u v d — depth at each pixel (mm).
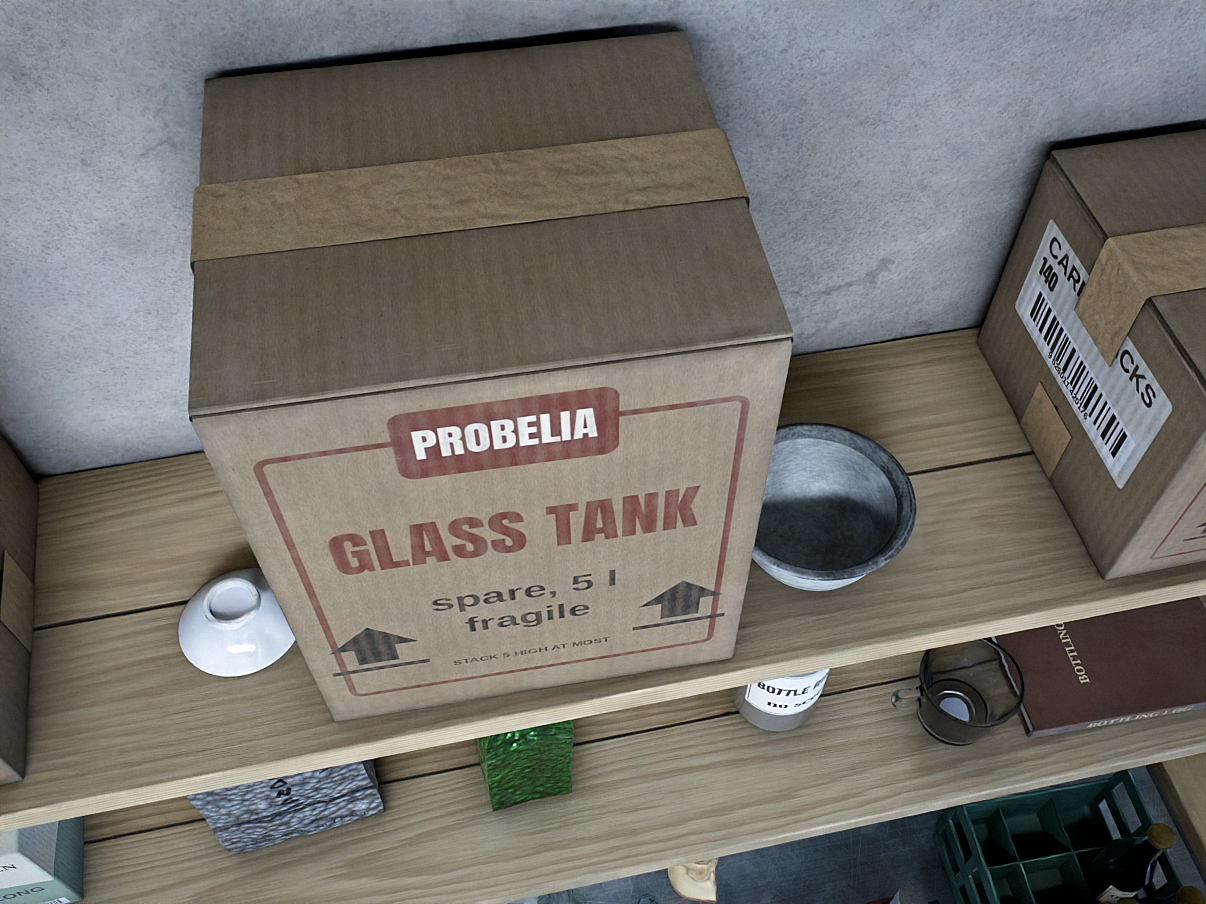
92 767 664
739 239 494
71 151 592
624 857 988
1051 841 1531
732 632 674
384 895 969
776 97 658
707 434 509
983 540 755
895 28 637
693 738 1051
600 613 625
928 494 777
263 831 955
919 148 713
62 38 543
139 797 664
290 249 489
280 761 667
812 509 759
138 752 669
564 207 504
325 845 994
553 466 509
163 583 736
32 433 753
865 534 740
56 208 618
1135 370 662
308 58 578
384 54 585
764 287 477
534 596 598
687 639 670
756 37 623
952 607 726
